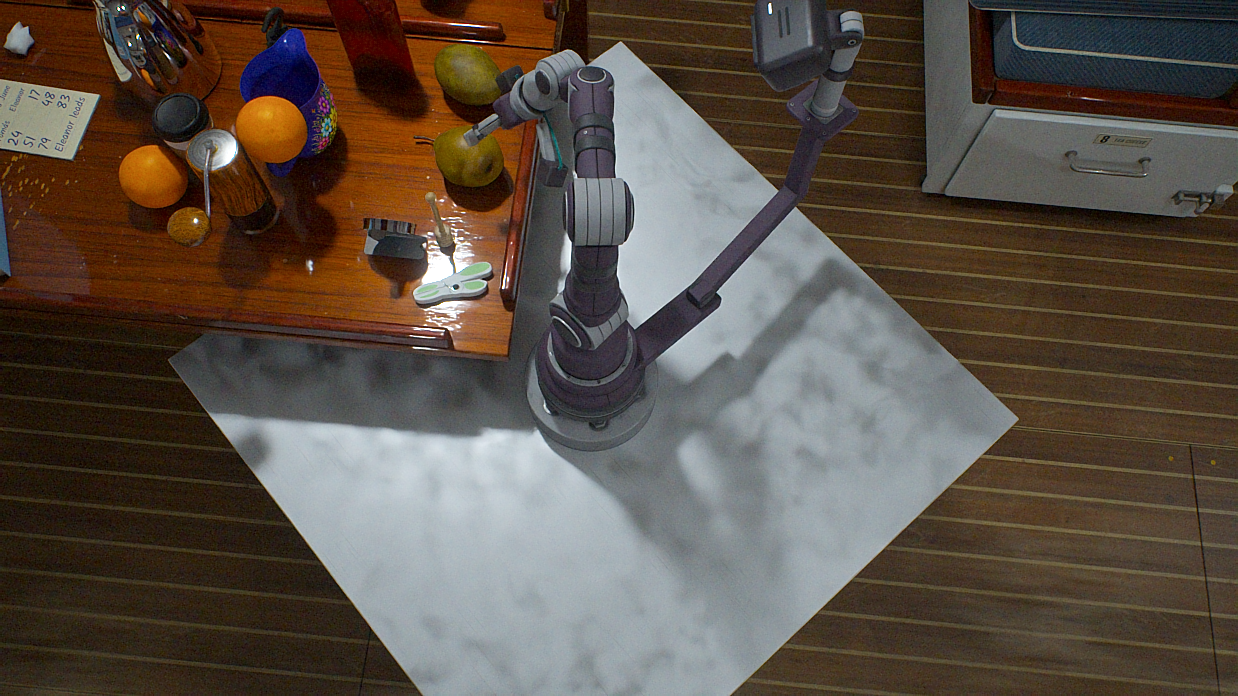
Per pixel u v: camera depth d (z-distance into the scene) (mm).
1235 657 1794
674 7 2292
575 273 944
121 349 1964
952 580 1833
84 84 1309
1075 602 1823
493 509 1232
